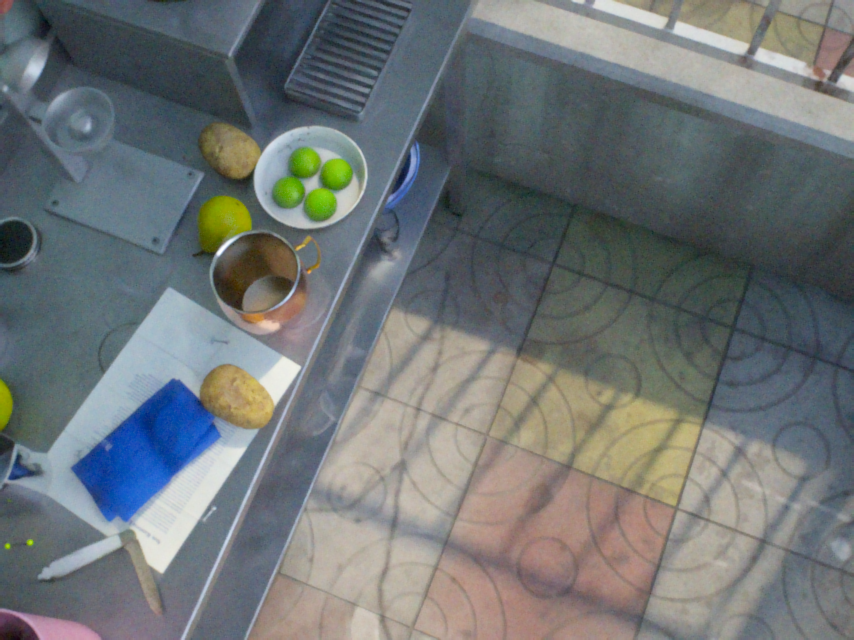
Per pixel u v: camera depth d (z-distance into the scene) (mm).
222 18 1167
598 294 2023
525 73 1712
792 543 1850
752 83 1609
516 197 2099
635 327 1998
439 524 1873
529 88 1751
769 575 1831
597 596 1824
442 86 1860
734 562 1840
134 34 1193
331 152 1302
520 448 1919
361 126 1320
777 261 1985
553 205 2091
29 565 1134
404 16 1351
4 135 1279
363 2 1359
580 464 1907
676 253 2050
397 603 1826
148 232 1262
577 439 1923
